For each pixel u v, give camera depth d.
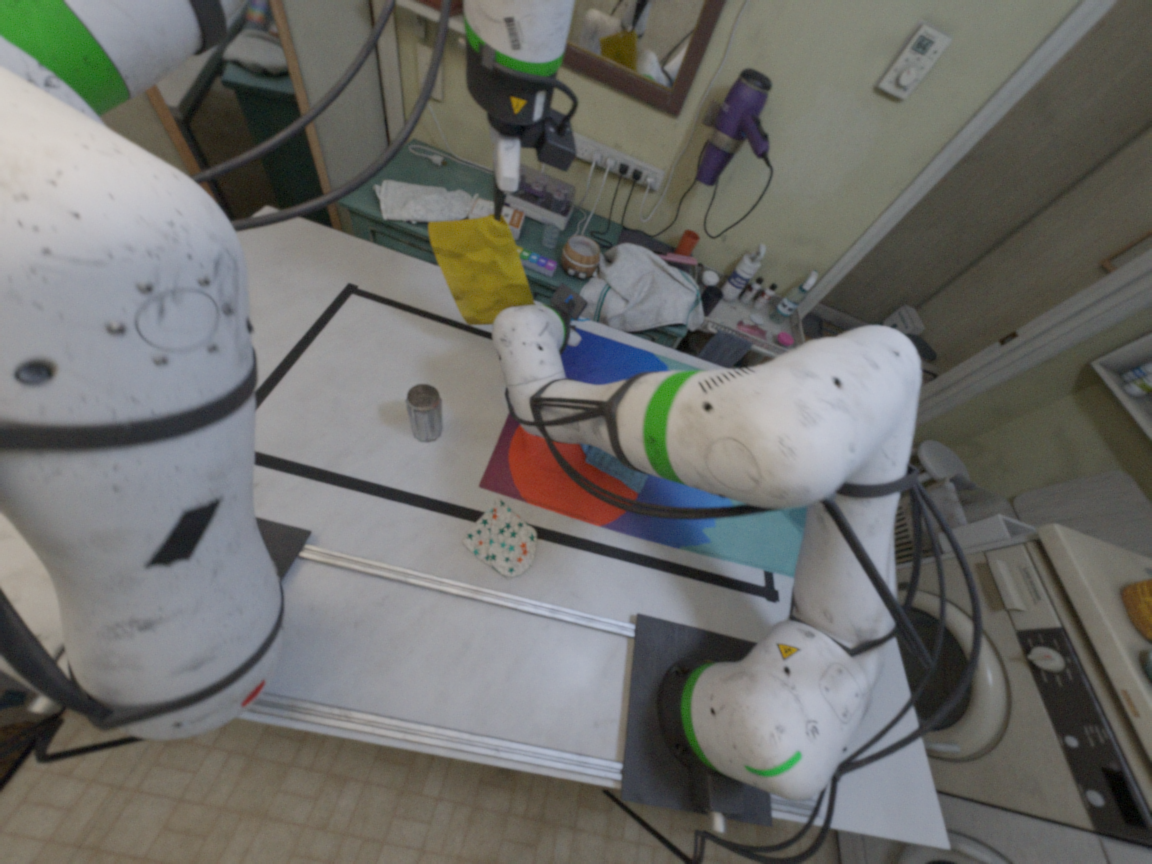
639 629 0.680
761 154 0.891
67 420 0.150
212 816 0.943
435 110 1.229
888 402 0.324
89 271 0.127
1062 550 0.969
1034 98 1.886
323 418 0.746
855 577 0.476
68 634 0.247
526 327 0.604
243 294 0.182
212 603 0.268
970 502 1.774
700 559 0.813
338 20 1.034
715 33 0.965
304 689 0.538
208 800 0.954
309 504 0.661
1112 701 0.837
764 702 0.454
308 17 0.991
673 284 1.108
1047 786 0.881
